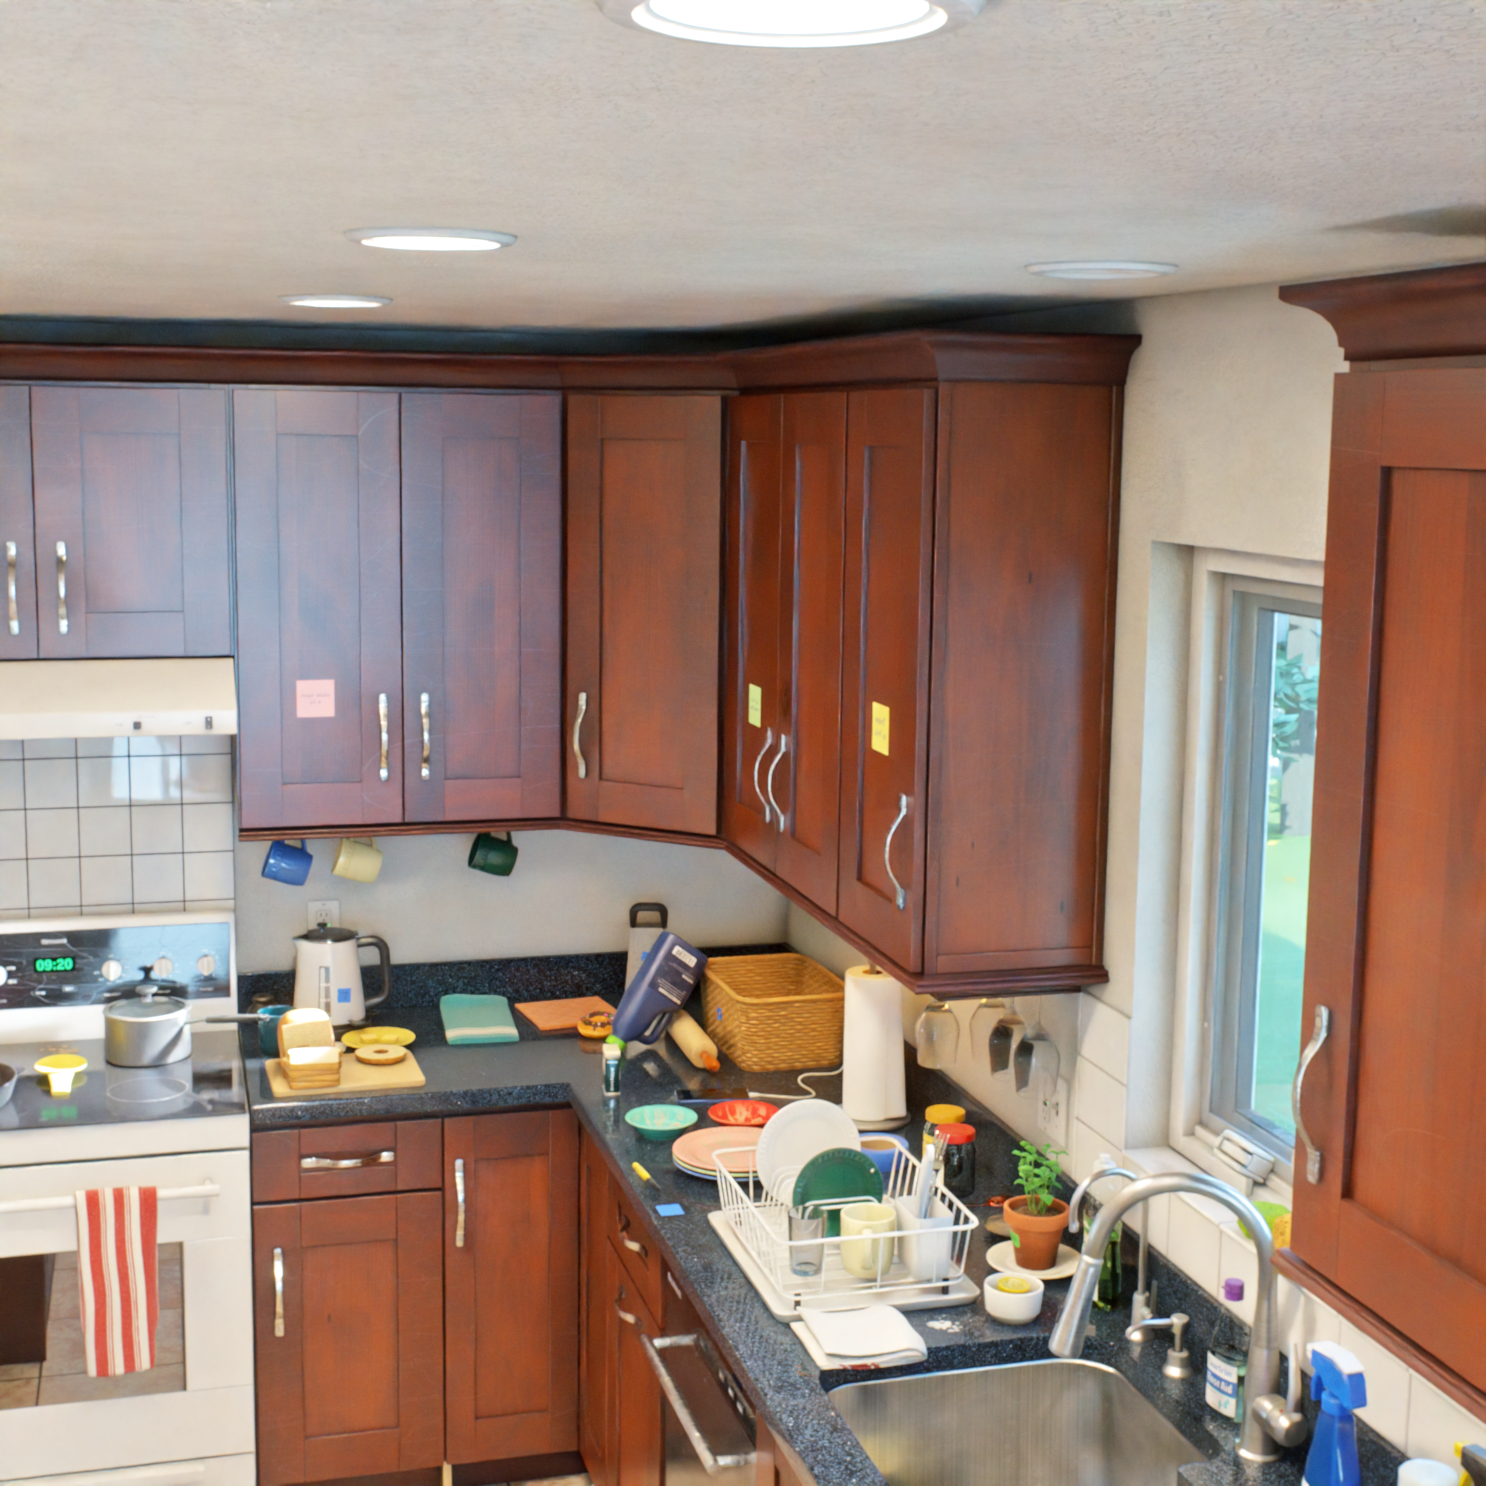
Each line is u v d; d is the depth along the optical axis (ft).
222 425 14.031
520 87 4.183
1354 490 6.714
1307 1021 7.072
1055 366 10.544
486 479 14.586
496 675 14.792
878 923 11.308
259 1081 14.100
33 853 15.085
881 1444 10.122
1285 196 5.915
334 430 14.232
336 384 14.249
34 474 13.755
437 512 14.494
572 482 14.641
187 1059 14.551
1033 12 3.363
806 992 15.461
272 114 4.598
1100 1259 9.126
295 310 12.751
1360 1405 8.048
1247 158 5.110
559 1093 14.146
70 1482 13.410
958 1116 12.413
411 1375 14.232
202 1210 13.470
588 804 14.885
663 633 14.457
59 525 13.839
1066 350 10.488
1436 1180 6.429
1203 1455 9.387
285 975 15.653
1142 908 10.721
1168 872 10.733
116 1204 13.086
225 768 15.369
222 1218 13.511
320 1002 15.037
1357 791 6.741
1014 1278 10.591
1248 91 4.110
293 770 14.501
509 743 14.883
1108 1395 10.247
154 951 15.094
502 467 14.605
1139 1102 10.869
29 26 3.601
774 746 13.144
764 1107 13.386
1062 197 6.018
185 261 8.914
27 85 4.242
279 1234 13.854
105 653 14.028
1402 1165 6.605
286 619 14.349
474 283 10.065
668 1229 11.601
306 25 3.558
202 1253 13.507
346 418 14.243
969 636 10.672
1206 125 4.572
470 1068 14.447
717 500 14.092
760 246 7.787
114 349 13.687
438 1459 14.365
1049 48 3.677
